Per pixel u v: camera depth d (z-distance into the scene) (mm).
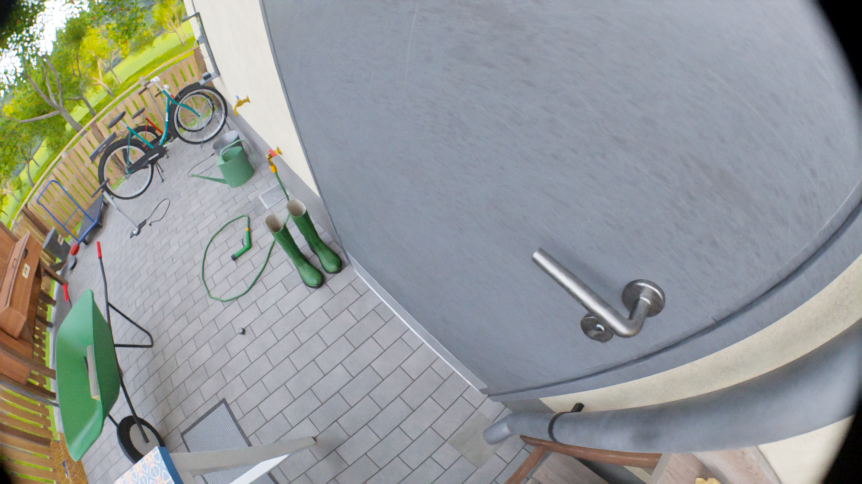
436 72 254
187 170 2066
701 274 146
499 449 909
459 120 279
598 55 130
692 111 98
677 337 206
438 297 689
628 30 100
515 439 929
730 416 95
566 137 197
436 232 484
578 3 112
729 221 107
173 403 909
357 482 828
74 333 588
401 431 972
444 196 396
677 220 150
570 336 356
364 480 835
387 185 514
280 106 824
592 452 451
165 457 225
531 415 640
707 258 136
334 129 535
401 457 904
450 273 545
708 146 100
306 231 1281
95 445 515
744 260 102
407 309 1048
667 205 152
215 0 675
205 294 1314
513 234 331
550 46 153
